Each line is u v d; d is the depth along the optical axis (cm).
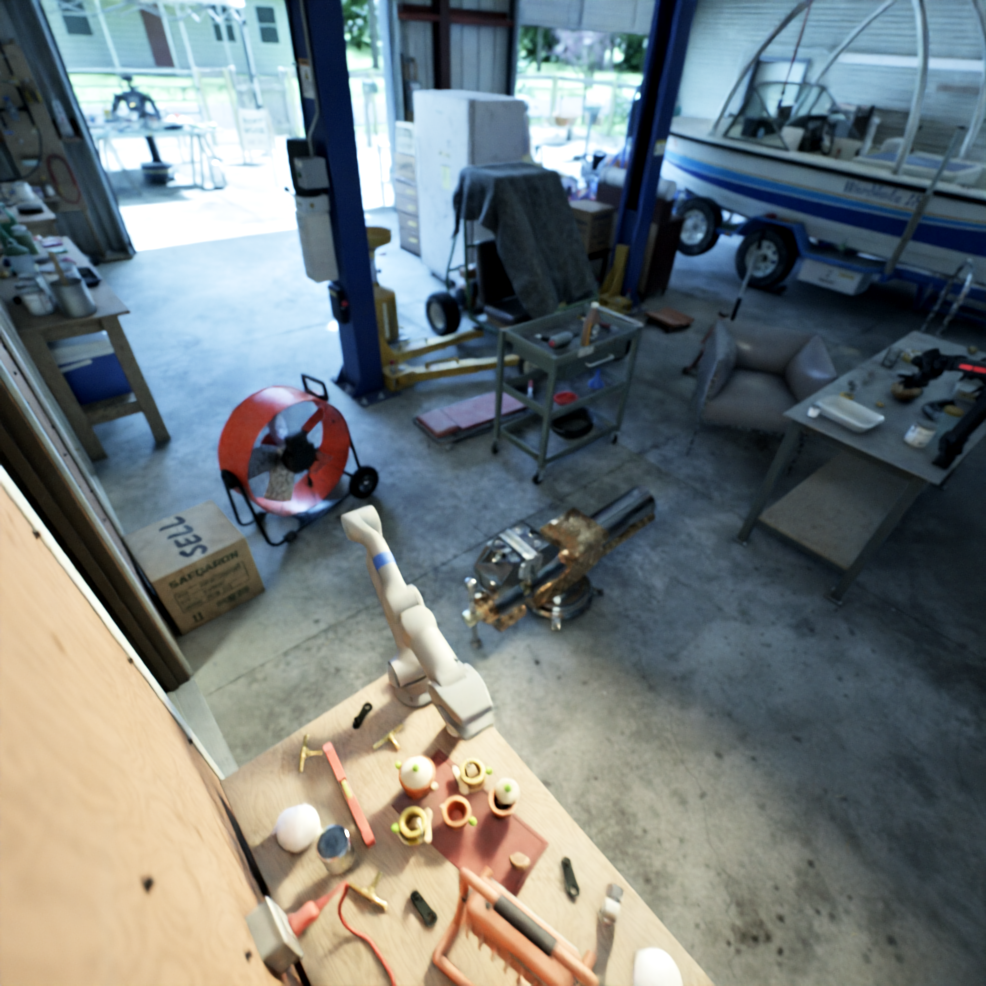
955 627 270.6
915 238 522.1
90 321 301.6
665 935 97.2
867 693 240.2
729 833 194.6
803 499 307.6
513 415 402.6
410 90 721.9
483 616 231.1
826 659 252.7
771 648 255.9
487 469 351.1
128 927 36.1
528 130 799.8
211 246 667.7
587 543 242.4
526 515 319.0
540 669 241.6
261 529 275.5
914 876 187.1
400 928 96.2
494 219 407.8
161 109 936.4
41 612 55.4
